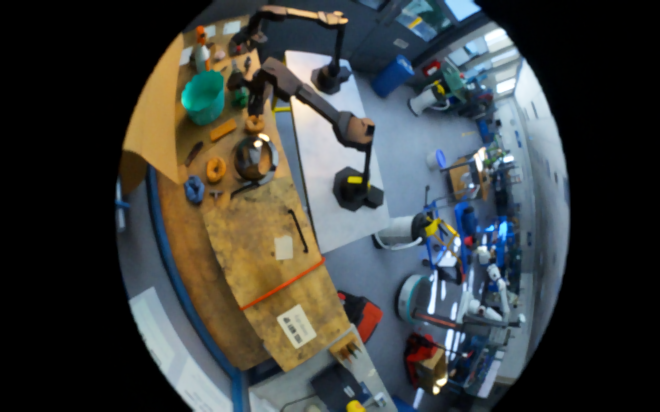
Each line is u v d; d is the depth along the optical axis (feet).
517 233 20.802
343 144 1.529
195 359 0.849
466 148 14.319
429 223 4.871
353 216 2.841
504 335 8.890
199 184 1.454
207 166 1.514
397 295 6.667
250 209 1.335
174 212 1.311
